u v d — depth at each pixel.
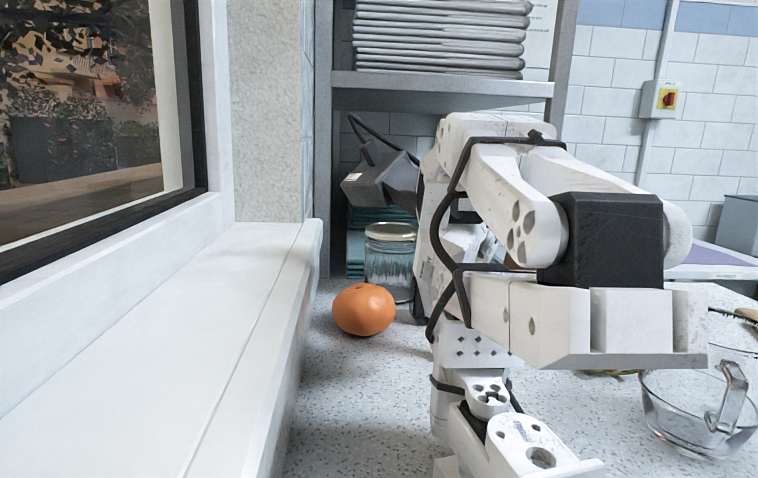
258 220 0.474
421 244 0.276
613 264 0.118
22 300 0.160
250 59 0.431
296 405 0.324
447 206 0.201
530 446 0.189
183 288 0.276
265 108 0.445
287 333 0.224
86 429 0.146
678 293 0.114
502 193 0.144
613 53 1.421
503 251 1.575
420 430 0.302
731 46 1.442
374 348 0.414
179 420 0.153
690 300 0.111
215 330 0.221
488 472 0.196
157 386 0.172
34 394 0.164
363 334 0.425
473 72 0.666
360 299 0.421
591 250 0.118
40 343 0.170
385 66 0.651
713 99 1.485
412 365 0.386
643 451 0.288
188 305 0.250
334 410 0.320
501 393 0.225
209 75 0.391
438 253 0.188
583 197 0.119
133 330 0.217
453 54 0.652
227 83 0.427
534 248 0.120
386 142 0.309
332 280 0.595
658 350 0.110
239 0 0.417
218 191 0.419
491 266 0.243
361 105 1.056
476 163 0.177
